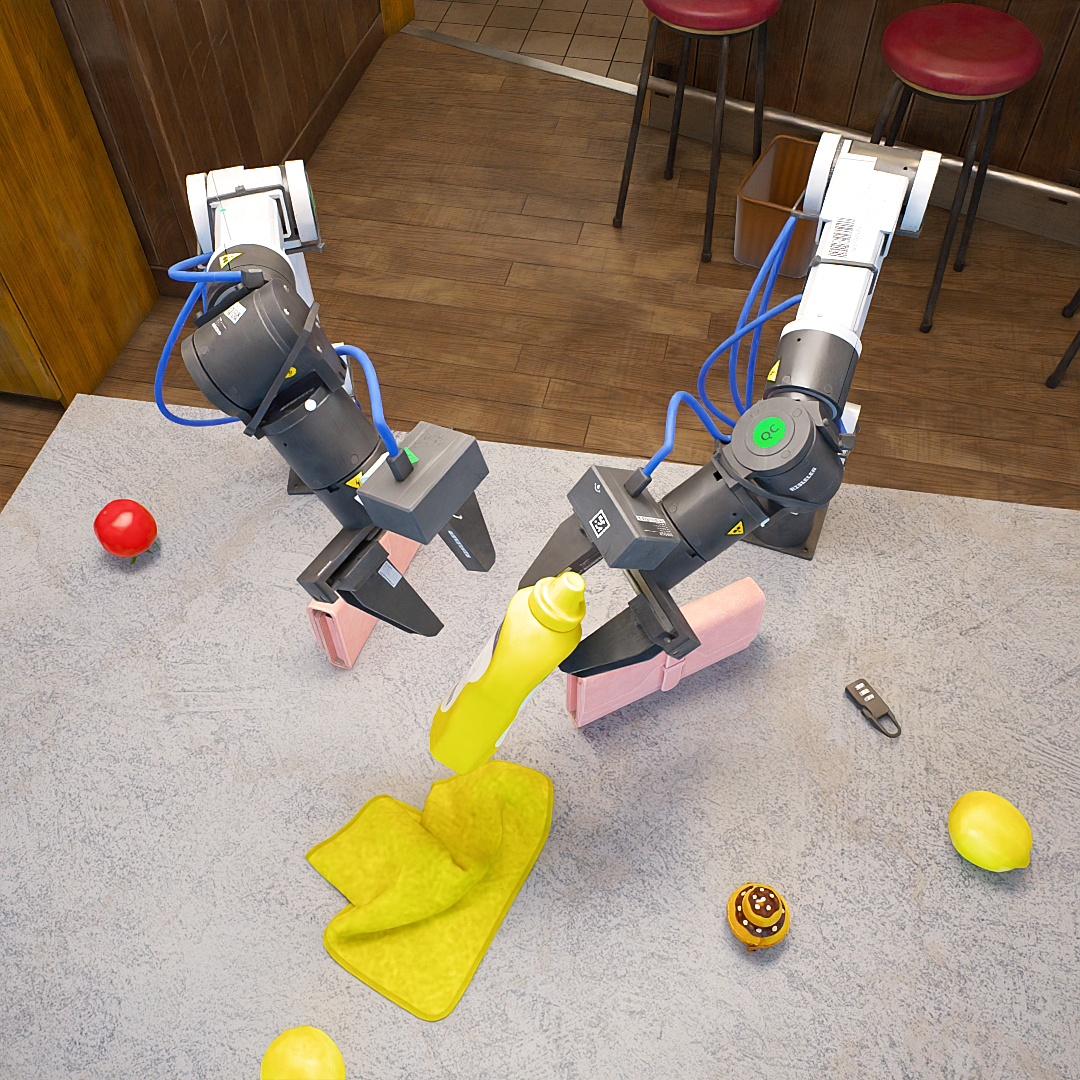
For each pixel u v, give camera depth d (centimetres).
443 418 228.5
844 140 80.7
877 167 78.9
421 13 346.4
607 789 94.1
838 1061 79.9
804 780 94.3
